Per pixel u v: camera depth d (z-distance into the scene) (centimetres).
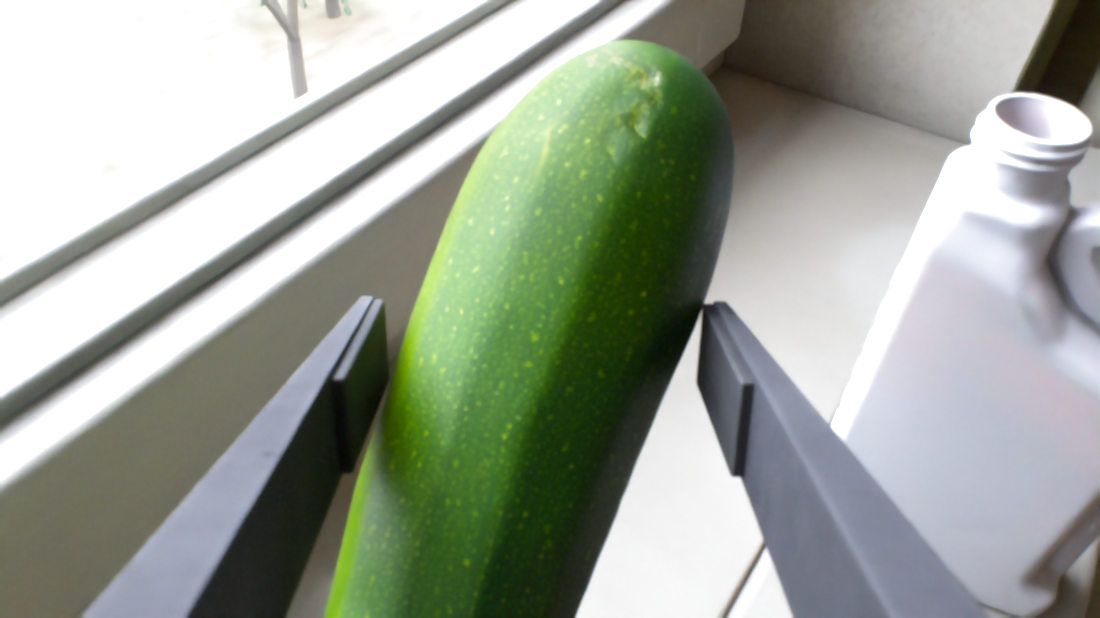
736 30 45.5
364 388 13.2
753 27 50.5
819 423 10.5
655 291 13.5
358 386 12.8
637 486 30.4
